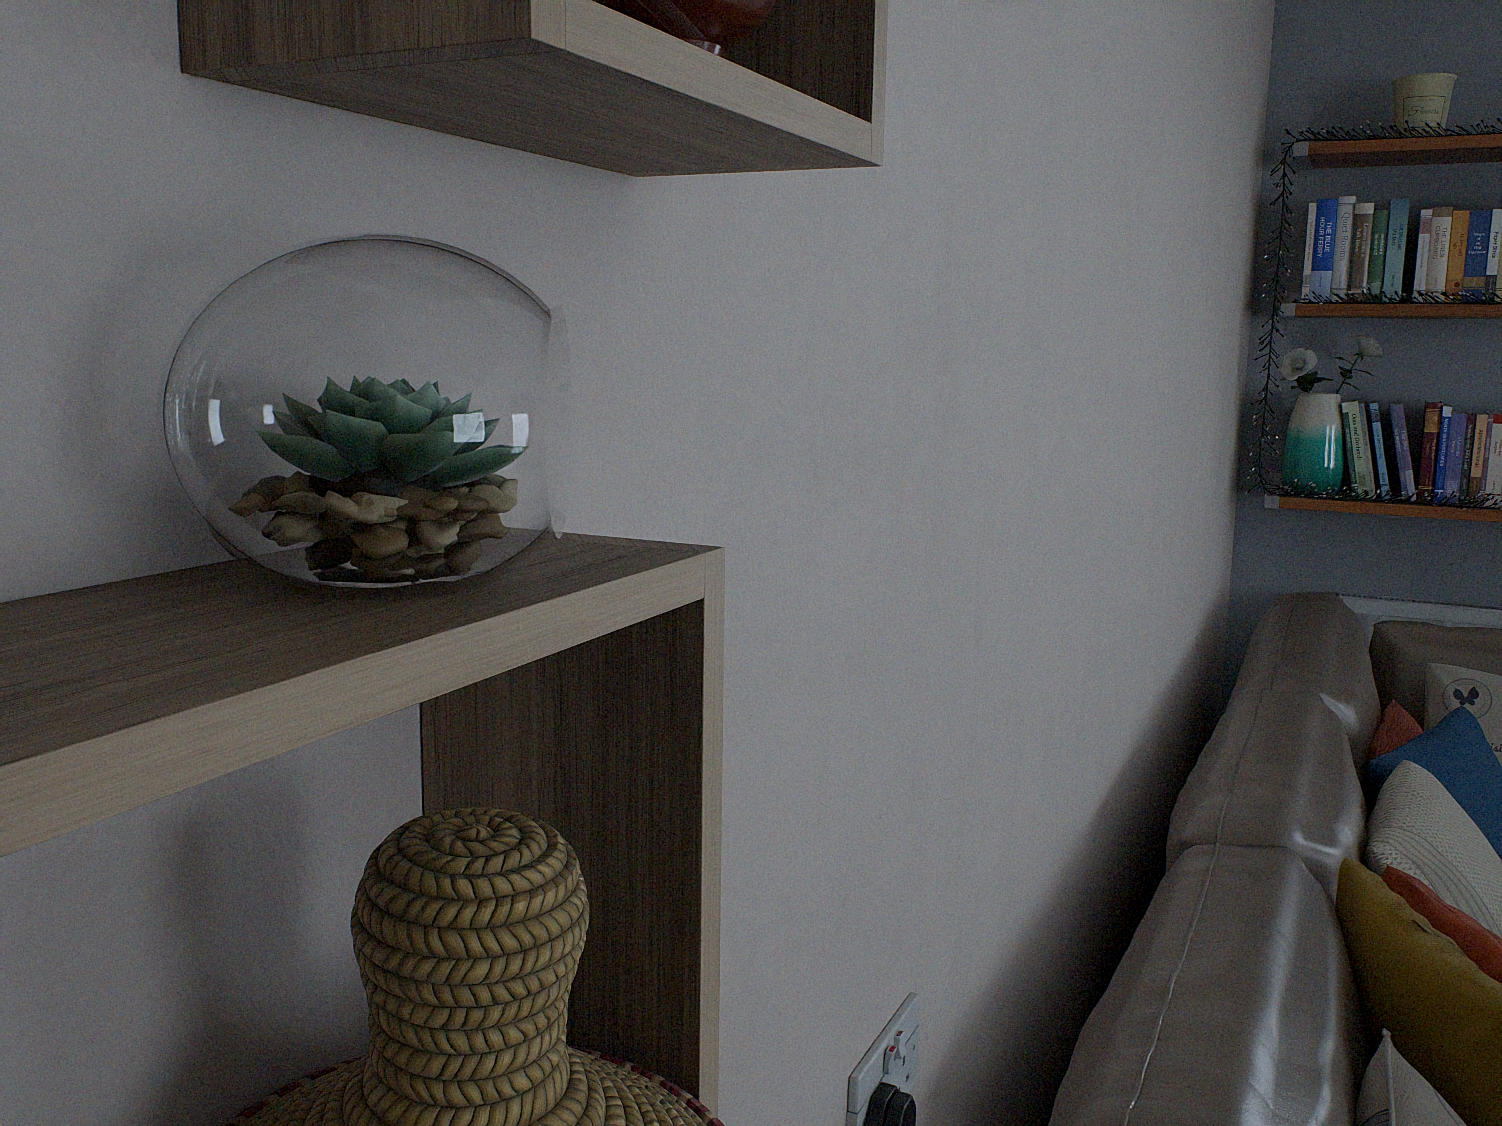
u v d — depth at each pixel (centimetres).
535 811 47.1
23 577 33.9
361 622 31.6
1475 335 320.1
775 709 79.3
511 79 37.1
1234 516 348.3
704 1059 45.9
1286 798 185.3
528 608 33.8
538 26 32.0
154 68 36.2
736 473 71.6
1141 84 171.9
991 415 118.4
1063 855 168.2
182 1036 40.0
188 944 39.9
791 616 80.3
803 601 81.9
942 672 111.1
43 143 33.4
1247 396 344.6
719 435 69.4
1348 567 339.8
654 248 61.6
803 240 77.2
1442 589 331.1
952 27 98.9
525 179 52.0
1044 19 123.5
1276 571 347.6
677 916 45.1
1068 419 148.4
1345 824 186.7
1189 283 230.1
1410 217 322.5
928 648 106.9
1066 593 155.7
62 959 35.9
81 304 34.8
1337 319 332.8
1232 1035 121.5
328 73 36.6
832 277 81.7
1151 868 251.5
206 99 37.8
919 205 95.5
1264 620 311.3
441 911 33.2
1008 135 115.6
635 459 61.7
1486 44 310.6
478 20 32.4
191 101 37.4
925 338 99.4
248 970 42.2
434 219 47.3
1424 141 295.0
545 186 53.3
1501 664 287.3
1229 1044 120.2
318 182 42.0
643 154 51.9
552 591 35.8
